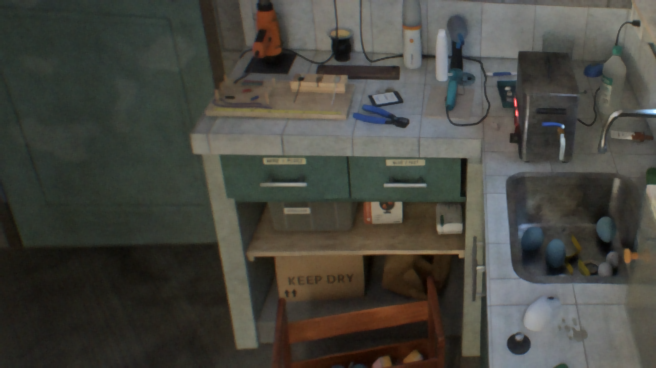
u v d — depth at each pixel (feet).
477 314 7.804
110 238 9.135
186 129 8.487
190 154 8.674
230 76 7.449
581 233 6.542
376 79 7.681
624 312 5.045
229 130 6.591
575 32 8.360
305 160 6.813
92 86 8.143
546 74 6.498
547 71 6.553
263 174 6.842
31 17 7.721
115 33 7.877
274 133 6.613
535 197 6.466
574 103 6.259
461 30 7.619
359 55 8.143
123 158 8.612
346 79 7.297
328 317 7.101
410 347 7.570
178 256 9.115
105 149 8.533
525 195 6.442
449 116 7.117
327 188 6.995
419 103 7.328
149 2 7.747
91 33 7.855
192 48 8.034
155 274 8.831
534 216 6.553
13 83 8.048
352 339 8.181
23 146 8.395
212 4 7.816
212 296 8.588
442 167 7.016
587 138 7.030
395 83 7.650
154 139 8.531
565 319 4.935
